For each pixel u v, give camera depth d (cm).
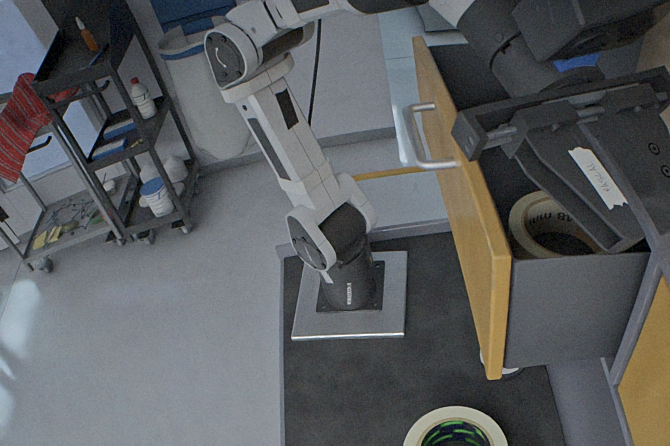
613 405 68.3
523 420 68.3
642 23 19.8
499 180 57.2
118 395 198.1
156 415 191.8
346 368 74.4
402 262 79.6
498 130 25.2
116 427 192.3
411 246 82.0
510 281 37.6
